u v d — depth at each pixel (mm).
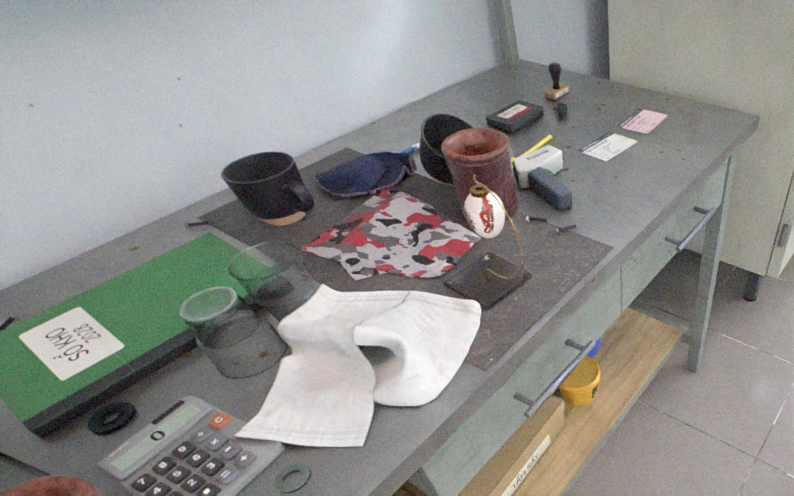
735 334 1834
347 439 538
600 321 878
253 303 666
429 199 863
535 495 1217
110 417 559
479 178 738
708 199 1114
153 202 822
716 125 1066
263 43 865
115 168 767
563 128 1053
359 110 1053
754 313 1909
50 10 654
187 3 763
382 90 1079
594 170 935
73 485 371
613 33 1512
